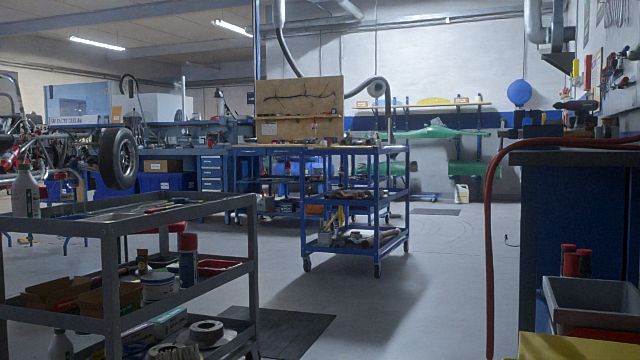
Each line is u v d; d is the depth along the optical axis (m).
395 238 3.966
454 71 8.175
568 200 2.686
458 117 8.163
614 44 2.952
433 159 8.401
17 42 12.189
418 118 8.440
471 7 8.008
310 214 5.675
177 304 1.644
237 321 2.172
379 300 3.100
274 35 9.271
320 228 5.558
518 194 7.960
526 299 1.333
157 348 1.841
